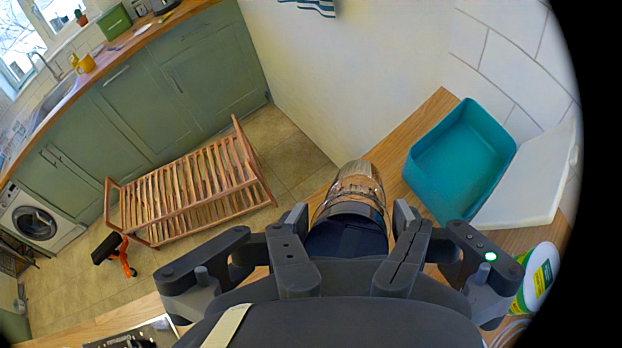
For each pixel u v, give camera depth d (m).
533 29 0.142
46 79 1.237
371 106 0.755
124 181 1.524
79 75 1.112
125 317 0.321
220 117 1.630
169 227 1.459
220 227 1.376
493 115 0.315
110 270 1.362
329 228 0.127
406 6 0.387
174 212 1.098
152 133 1.437
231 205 1.441
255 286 0.073
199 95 1.450
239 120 1.814
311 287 0.058
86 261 1.446
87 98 1.055
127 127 1.305
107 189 1.144
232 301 0.066
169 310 0.075
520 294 0.078
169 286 0.074
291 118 1.660
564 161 0.092
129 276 1.209
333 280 0.071
